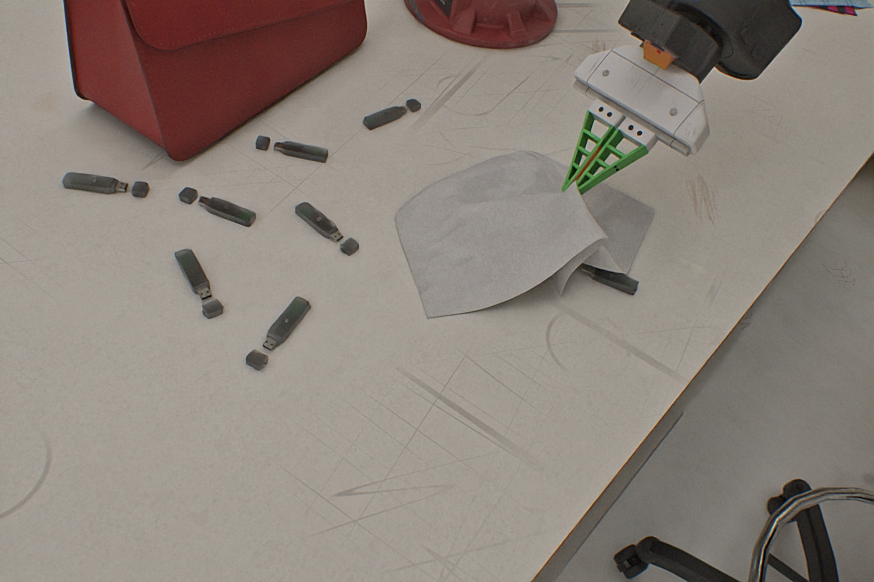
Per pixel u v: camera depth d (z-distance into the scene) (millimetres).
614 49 529
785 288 1667
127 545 389
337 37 682
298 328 498
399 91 695
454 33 762
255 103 620
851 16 971
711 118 754
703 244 624
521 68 756
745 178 695
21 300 476
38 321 468
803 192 696
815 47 896
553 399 495
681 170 687
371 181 606
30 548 380
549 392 498
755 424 1404
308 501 421
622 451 477
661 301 572
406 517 424
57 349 458
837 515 1303
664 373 525
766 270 615
